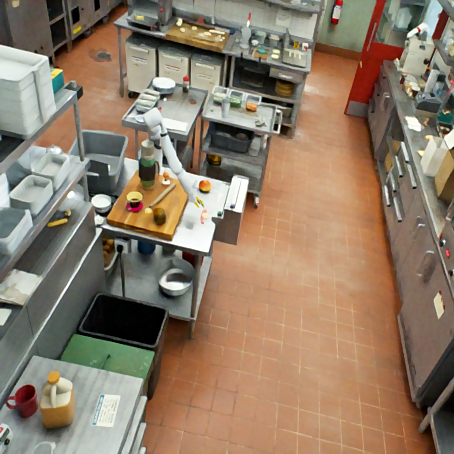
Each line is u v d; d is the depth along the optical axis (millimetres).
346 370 3331
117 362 2393
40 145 4766
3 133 1737
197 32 5450
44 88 1755
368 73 6258
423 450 2992
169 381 3026
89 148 3201
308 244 4316
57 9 6301
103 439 1849
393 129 5179
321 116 6479
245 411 2961
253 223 4411
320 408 3072
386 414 3130
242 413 2948
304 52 5618
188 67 5553
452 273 2809
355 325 3665
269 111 4376
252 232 4304
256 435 2860
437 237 3241
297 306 3704
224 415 2918
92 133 3144
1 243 1781
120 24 5272
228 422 2889
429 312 3056
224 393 3028
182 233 2769
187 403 2935
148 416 2835
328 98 7000
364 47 6060
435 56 5972
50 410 1770
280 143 5692
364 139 6162
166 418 2843
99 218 2729
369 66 6202
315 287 3903
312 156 5585
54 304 2226
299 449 2845
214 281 3753
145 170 2856
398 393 3269
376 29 5917
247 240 4207
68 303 2396
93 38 7102
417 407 3205
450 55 4852
